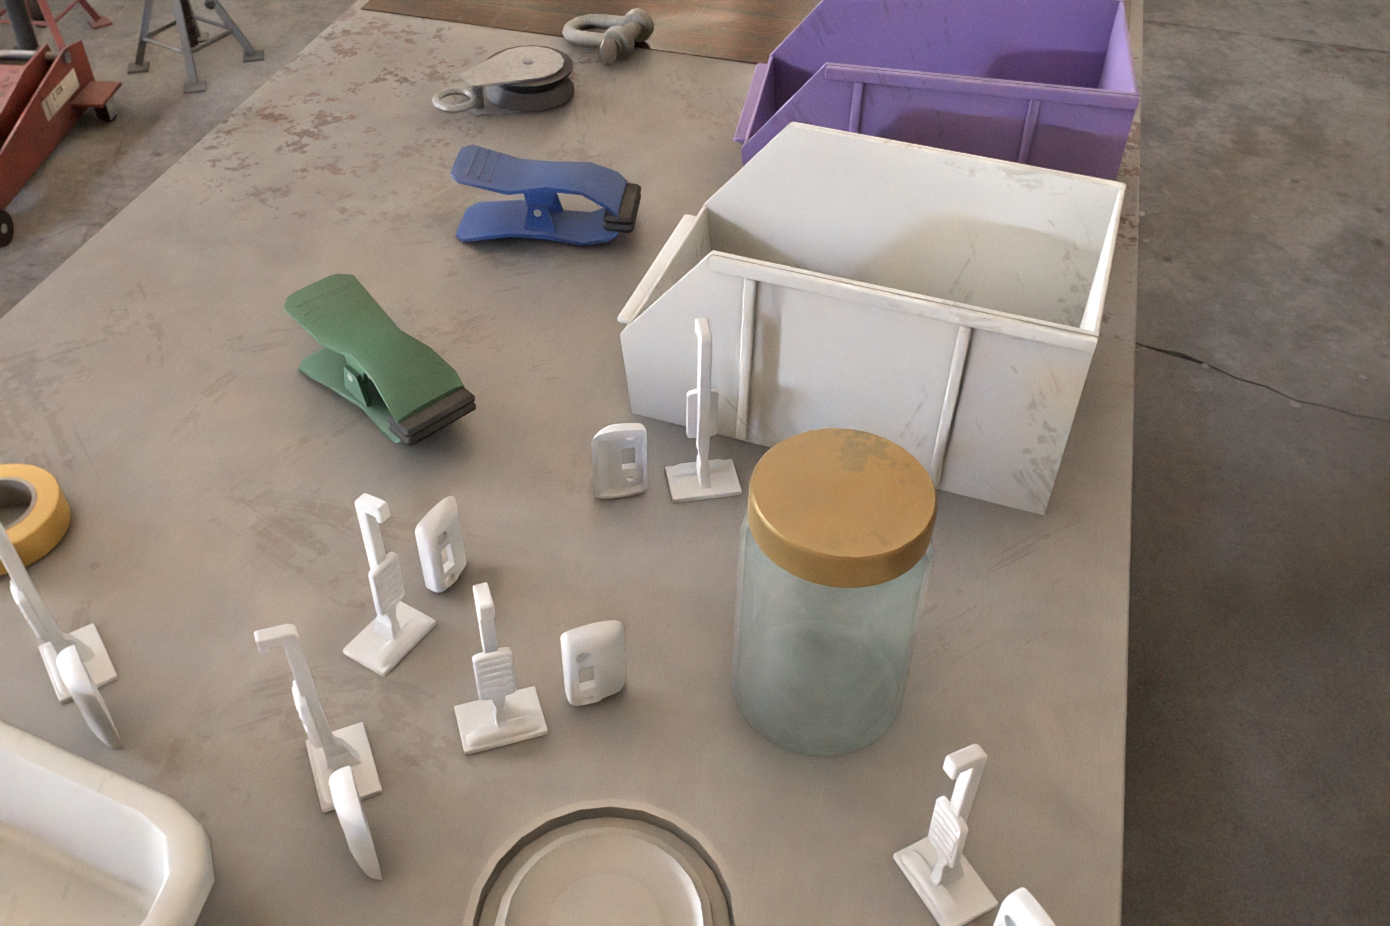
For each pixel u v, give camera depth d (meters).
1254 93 2.796
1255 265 2.303
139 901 0.492
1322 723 1.569
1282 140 2.643
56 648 0.564
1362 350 2.123
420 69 1.016
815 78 0.779
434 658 0.585
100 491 0.661
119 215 0.853
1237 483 1.882
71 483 0.665
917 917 0.496
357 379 0.690
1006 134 0.782
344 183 0.887
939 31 0.885
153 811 0.469
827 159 0.720
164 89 2.729
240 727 0.556
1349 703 1.592
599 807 0.418
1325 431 1.971
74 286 0.793
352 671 0.579
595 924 0.390
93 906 0.491
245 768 0.540
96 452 0.683
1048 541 0.645
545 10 1.098
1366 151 2.615
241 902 0.496
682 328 0.659
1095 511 0.662
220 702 0.565
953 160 0.694
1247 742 1.547
